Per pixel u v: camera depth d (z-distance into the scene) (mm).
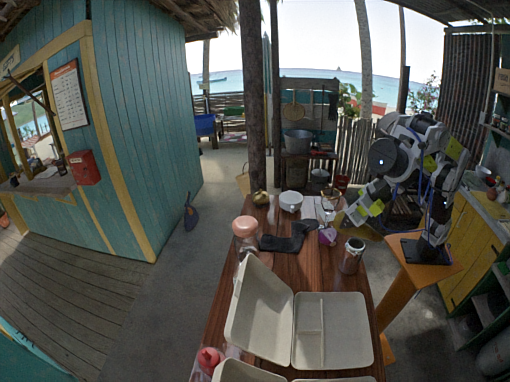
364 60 3059
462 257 1159
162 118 1965
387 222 2112
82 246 2045
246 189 2647
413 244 723
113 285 1681
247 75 818
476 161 1511
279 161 2795
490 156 1291
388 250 1937
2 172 1702
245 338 399
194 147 2783
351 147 2672
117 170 1415
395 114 2107
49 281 1597
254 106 886
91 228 1810
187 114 2493
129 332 1317
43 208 1826
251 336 415
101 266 1862
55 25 775
